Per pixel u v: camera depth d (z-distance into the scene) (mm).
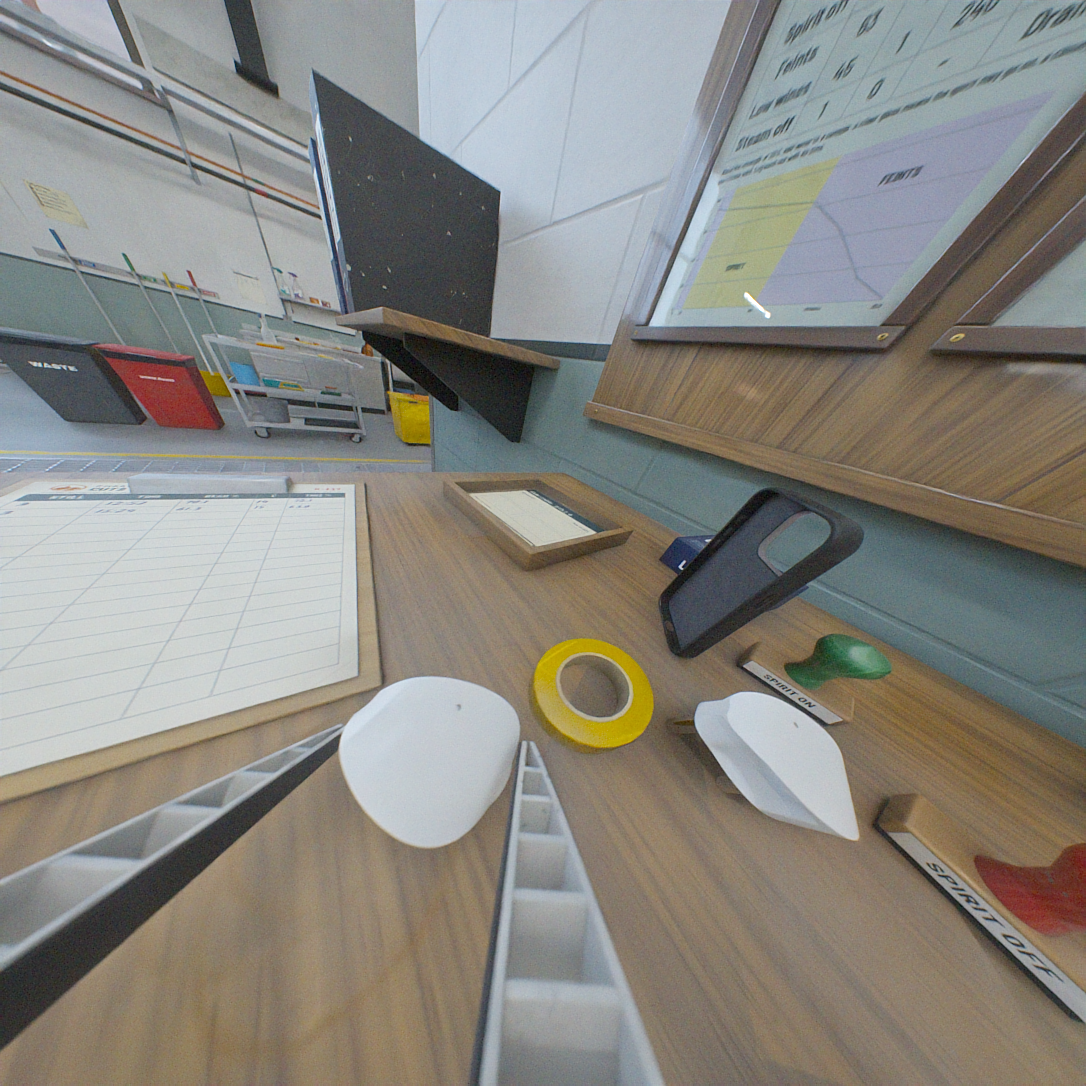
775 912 103
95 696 115
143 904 50
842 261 230
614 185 382
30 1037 64
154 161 2426
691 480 399
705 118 276
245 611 161
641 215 365
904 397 224
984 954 104
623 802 122
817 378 259
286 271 3106
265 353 3174
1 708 106
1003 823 145
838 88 211
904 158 197
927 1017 89
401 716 94
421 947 83
